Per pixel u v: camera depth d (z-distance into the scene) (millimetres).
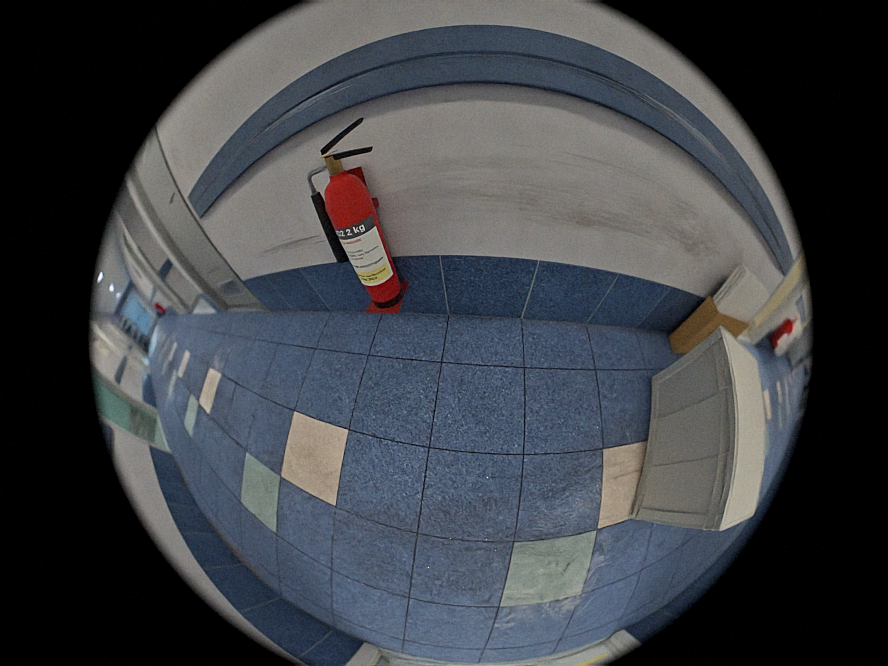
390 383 735
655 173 232
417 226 533
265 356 849
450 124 287
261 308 1067
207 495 356
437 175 399
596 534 362
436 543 430
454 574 359
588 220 424
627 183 295
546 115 232
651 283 516
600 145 247
